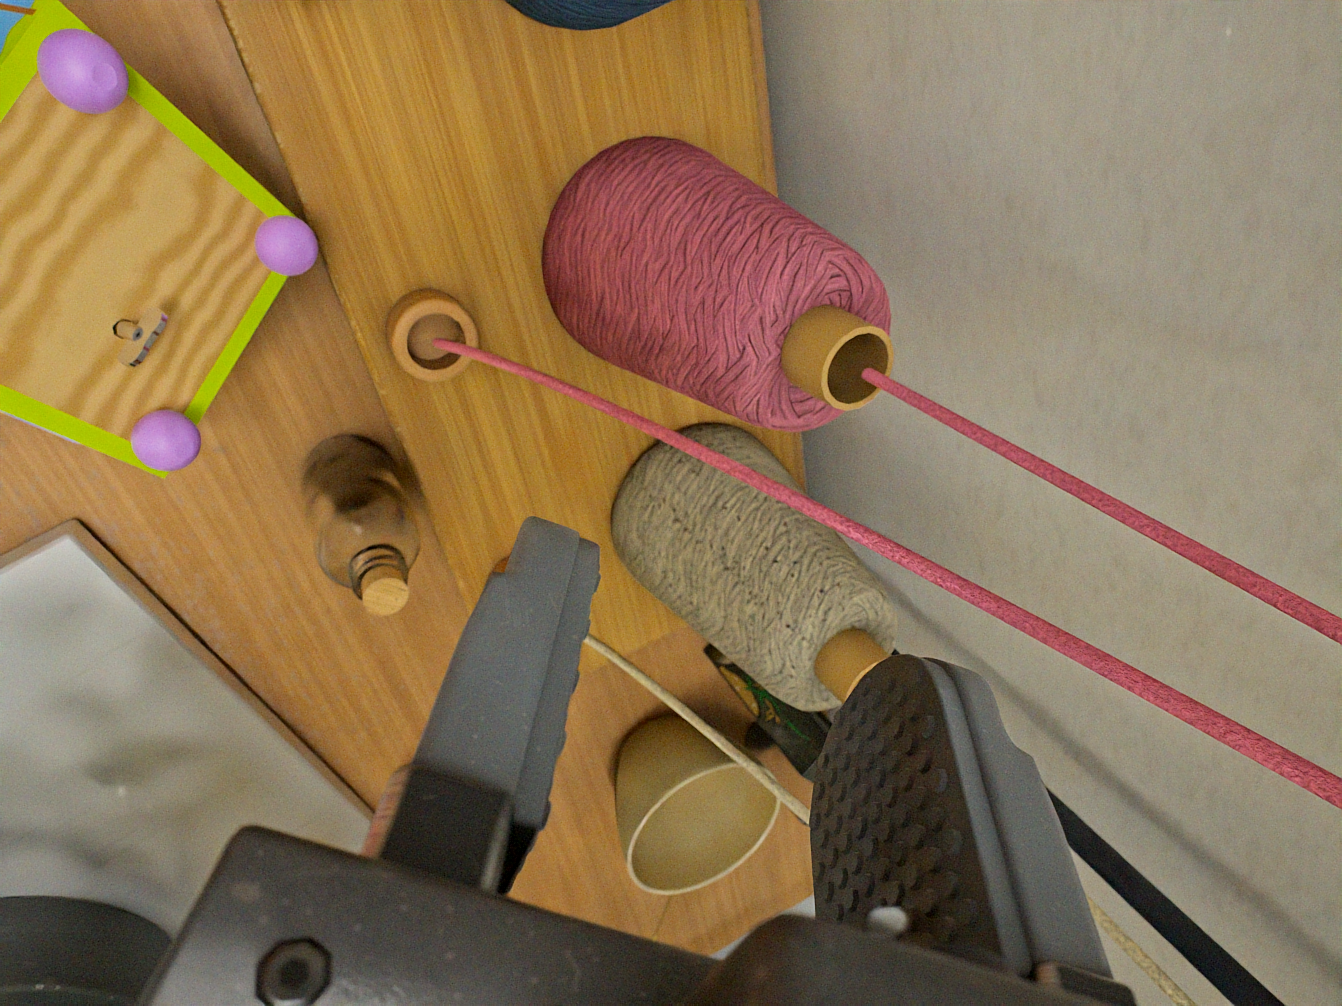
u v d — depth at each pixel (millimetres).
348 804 430
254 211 258
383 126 295
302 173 291
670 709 525
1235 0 193
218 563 360
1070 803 377
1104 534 295
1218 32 199
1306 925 279
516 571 100
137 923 401
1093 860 311
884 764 118
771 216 262
